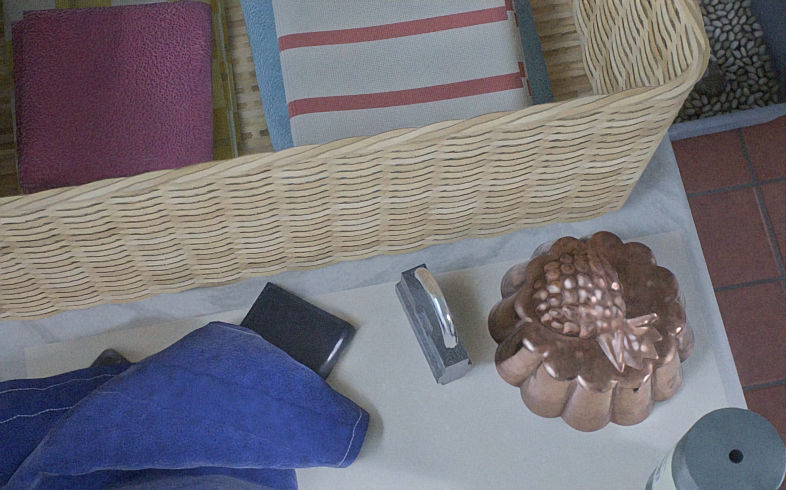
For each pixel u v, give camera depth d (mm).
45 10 1154
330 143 887
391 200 1001
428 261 1126
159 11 1155
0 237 924
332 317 1094
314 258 1091
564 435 1075
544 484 1062
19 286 1019
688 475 916
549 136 941
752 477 913
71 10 1155
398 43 1126
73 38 1149
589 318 1032
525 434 1075
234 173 885
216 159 1135
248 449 1029
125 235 966
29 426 1052
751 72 2192
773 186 2137
